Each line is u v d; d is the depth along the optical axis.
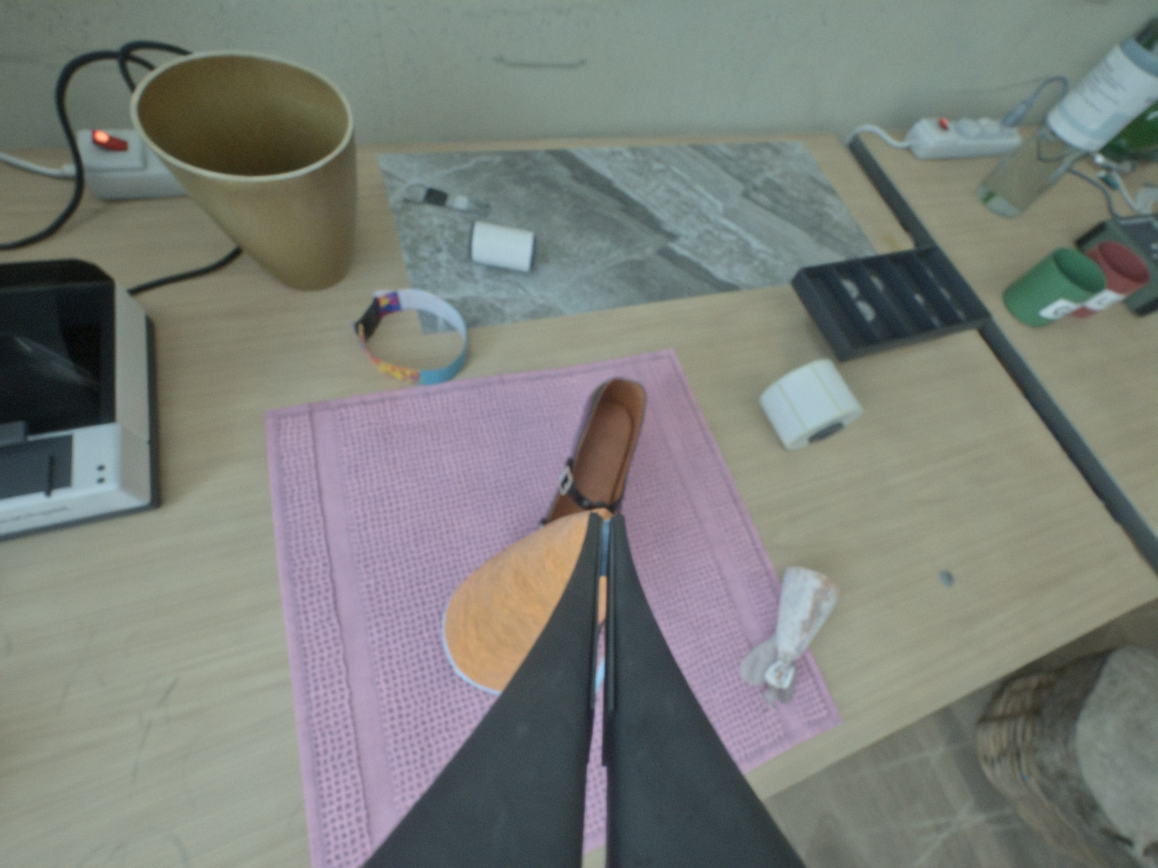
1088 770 0.951
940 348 0.675
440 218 0.589
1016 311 0.726
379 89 0.615
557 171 0.664
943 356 0.669
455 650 0.344
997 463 0.610
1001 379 0.674
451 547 0.435
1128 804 0.917
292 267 0.463
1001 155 0.926
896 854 1.096
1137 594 0.570
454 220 0.593
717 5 0.654
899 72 0.843
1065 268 0.720
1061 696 1.083
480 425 0.489
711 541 0.488
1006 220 0.839
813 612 0.435
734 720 0.423
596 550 0.144
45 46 0.492
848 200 0.772
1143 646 1.091
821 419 0.488
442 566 0.427
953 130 0.862
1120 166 0.959
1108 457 0.653
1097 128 0.703
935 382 0.646
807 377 0.500
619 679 0.106
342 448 0.452
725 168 0.741
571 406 0.518
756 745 0.419
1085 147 0.725
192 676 0.364
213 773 0.344
